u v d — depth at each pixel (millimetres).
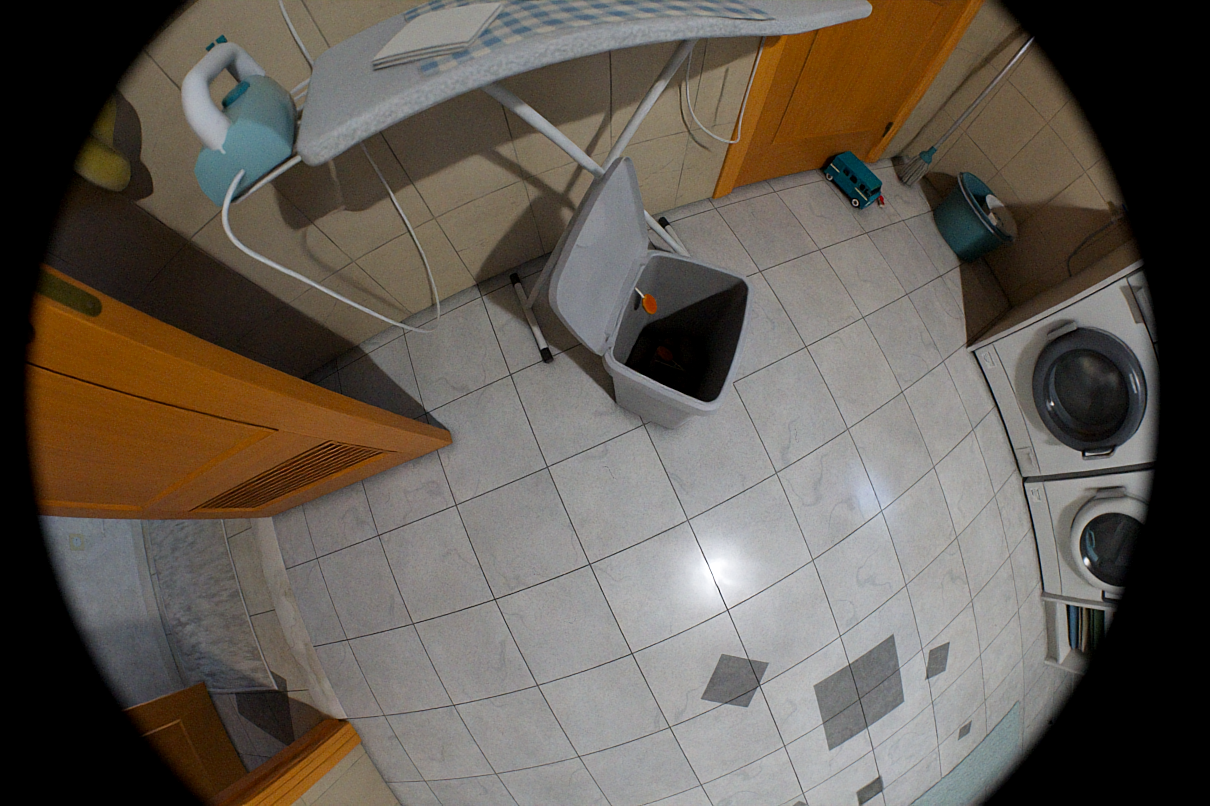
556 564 950
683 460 1000
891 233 1155
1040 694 582
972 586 812
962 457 932
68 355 130
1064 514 654
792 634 856
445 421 1060
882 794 624
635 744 799
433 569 957
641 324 979
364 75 272
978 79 681
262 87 232
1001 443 925
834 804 648
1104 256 495
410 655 891
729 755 765
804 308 1090
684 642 877
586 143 798
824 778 694
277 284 723
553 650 889
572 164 850
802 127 969
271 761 507
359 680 865
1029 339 734
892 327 1060
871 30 570
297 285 767
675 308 883
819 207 1189
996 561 819
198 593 926
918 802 566
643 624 897
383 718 830
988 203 910
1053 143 525
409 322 1147
